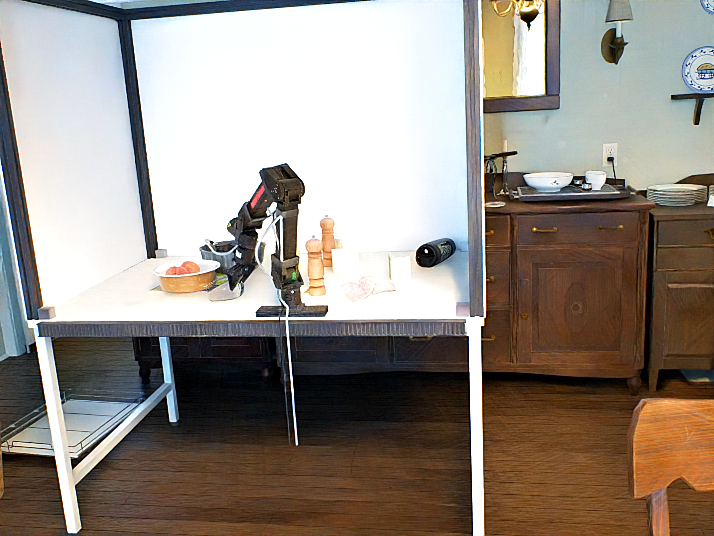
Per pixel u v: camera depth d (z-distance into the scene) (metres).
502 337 3.368
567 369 3.359
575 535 2.331
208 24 2.900
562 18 3.478
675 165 3.551
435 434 3.081
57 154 2.478
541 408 3.272
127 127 2.986
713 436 0.964
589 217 3.174
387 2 2.770
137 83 2.997
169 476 2.859
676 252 3.193
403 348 3.461
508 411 3.261
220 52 2.919
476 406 2.128
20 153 2.276
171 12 2.873
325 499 2.628
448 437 3.047
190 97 2.983
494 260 3.289
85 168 2.656
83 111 2.650
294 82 2.900
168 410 3.300
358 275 2.624
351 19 2.806
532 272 3.282
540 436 3.009
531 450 2.897
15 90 2.257
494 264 3.293
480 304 2.042
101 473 2.915
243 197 3.048
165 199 3.107
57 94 2.485
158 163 3.074
